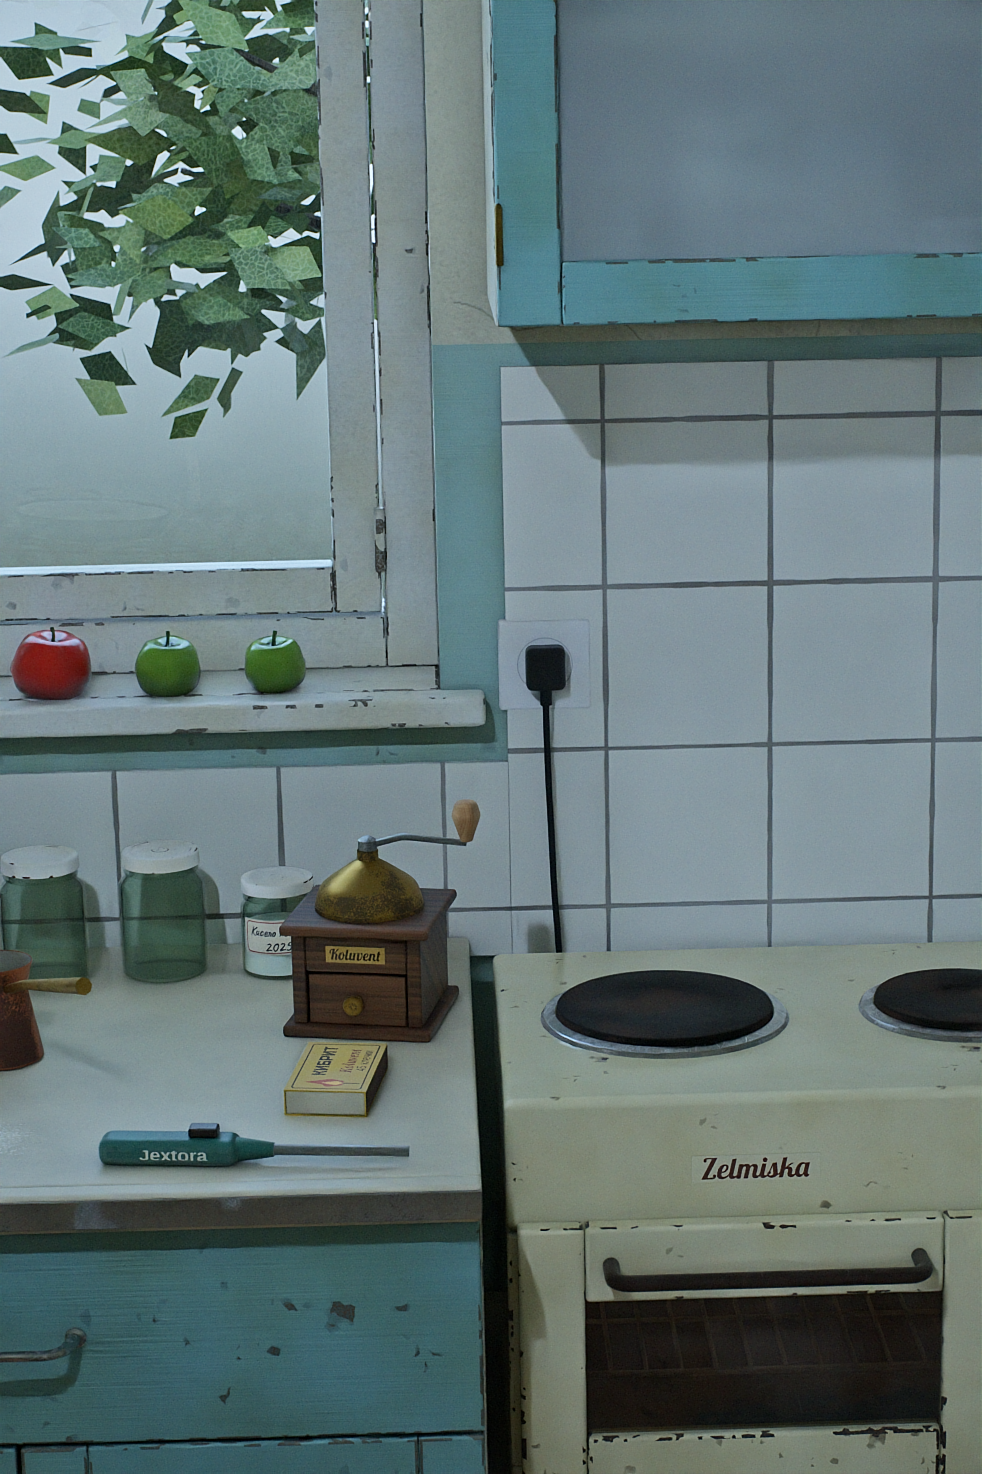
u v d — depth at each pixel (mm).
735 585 2569
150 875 2617
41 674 2563
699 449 2540
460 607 2576
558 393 2525
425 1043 2351
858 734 2603
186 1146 2090
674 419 2533
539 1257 2200
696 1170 2210
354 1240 2082
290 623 2677
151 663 2572
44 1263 2081
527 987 2463
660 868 2628
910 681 2593
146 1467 2120
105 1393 2106
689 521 2554
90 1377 2102
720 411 2532
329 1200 2051
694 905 2637
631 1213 2217
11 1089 2264
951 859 2633
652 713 2594
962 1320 2221
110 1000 2476
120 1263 2082
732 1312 2535
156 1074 2292
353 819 2610
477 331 2520
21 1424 2110
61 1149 2136
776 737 2602
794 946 2560
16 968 2343
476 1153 2113
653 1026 2321
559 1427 2233
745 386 2528
